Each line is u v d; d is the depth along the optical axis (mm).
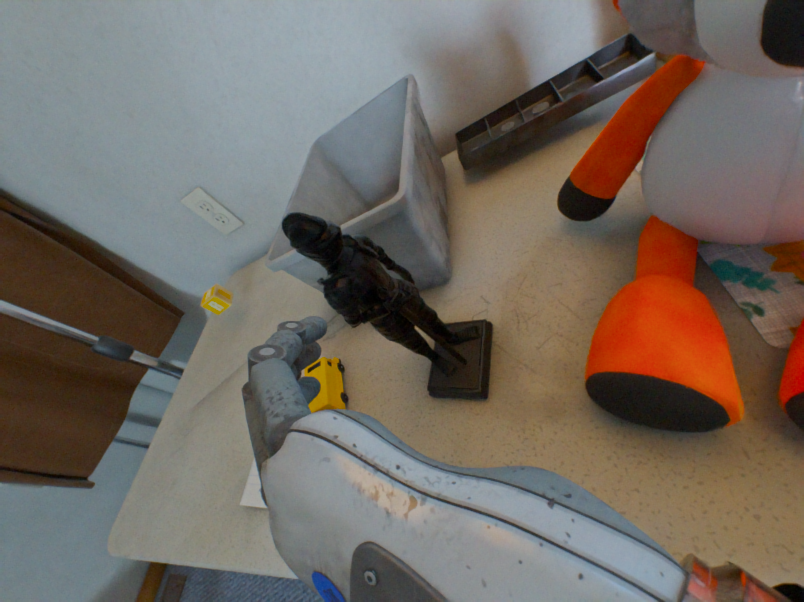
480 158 451
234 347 631
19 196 708
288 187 670
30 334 695
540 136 463
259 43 475
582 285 311
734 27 115
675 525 197
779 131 169
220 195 691
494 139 429
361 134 524
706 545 187
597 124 414
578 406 259
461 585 54
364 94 526
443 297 401
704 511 194
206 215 730
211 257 848
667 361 177
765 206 193
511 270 366
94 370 768
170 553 425
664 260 240
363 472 68
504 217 416
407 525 61
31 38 478
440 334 314
